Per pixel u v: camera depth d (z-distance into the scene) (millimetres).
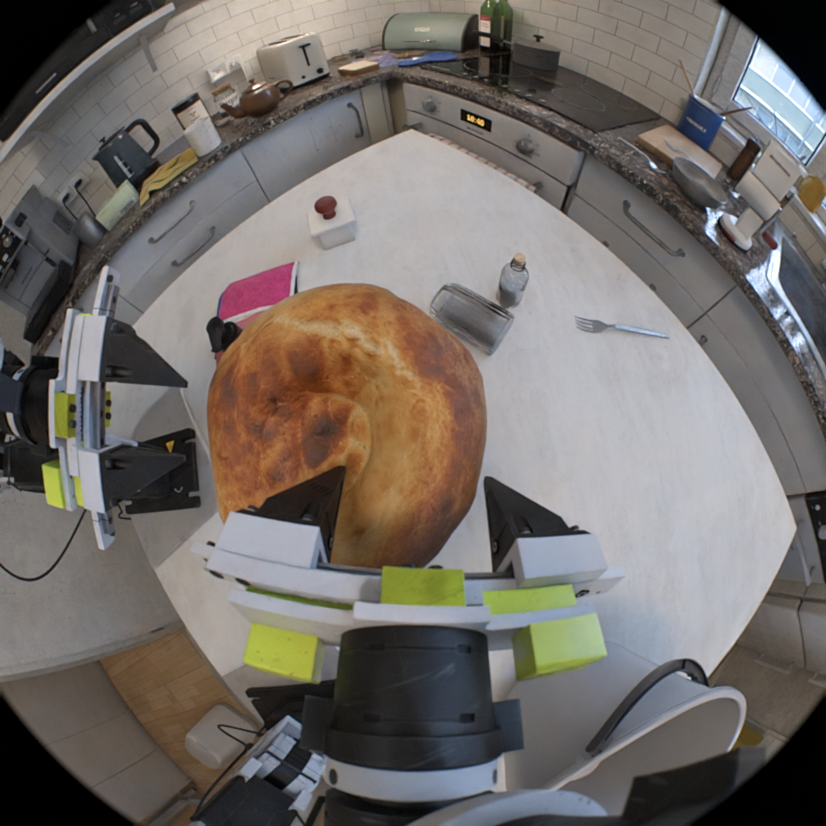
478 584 108
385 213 541
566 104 480
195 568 397
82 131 325
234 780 109
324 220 475
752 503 333
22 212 232
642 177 399
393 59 643
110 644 568
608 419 407
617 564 352
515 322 457
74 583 559
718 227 361
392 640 83
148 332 532
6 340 513
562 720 178
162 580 392
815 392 257
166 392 471
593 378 425
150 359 161
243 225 581
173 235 671
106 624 591
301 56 515
